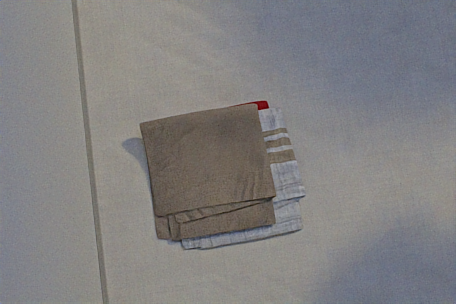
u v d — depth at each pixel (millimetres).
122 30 874
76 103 822
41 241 585
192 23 874
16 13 608
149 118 851
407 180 829
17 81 581
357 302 803
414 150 836
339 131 843
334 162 835
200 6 878
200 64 863
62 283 634
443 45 861
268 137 833
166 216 824
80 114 837
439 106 846
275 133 834
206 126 825
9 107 548
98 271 809
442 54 859
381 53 861
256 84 857
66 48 809
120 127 850
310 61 861
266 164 821
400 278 807
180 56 866
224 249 818
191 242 818
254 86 856
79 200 761
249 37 869
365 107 848
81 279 714
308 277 810
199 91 856
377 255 813
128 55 868
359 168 833
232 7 877
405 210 822
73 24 874
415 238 816
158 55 867
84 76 863
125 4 881
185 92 857
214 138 827
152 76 861
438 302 801
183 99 855
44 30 708
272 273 812
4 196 504
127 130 849
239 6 877
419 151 836
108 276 815
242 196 817
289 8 875
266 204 817
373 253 813
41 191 608
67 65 801
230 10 876
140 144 845
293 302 805
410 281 806
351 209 824
